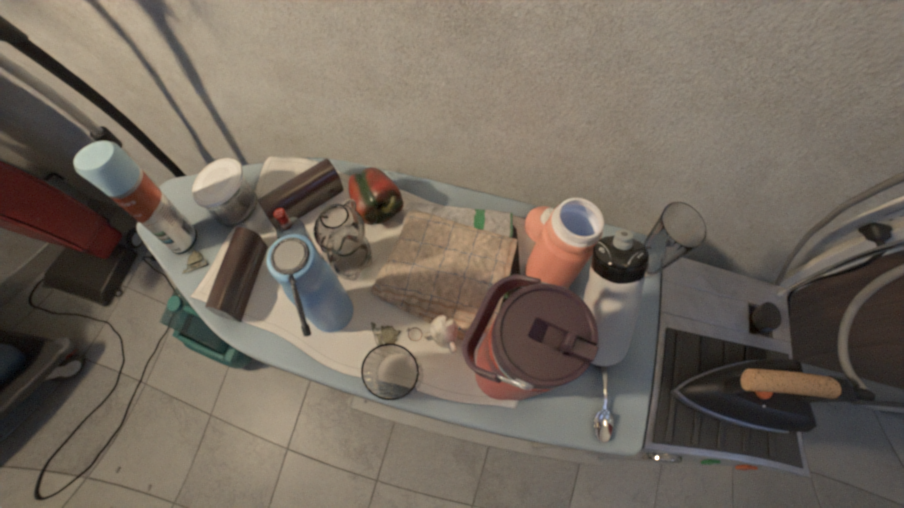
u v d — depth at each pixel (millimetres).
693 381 538
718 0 358
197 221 634
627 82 499
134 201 460
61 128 1019
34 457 1168
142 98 780
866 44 358
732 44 394
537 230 638
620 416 528
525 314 343
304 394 1345
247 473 1191
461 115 641
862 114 416
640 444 510
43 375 1147
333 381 533
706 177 600
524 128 631
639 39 436
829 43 362
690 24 393
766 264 747
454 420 521
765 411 485
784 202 581
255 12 524
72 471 1150
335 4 495
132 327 1388
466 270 581
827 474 1268
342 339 561
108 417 1226
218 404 1293
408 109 657
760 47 385
